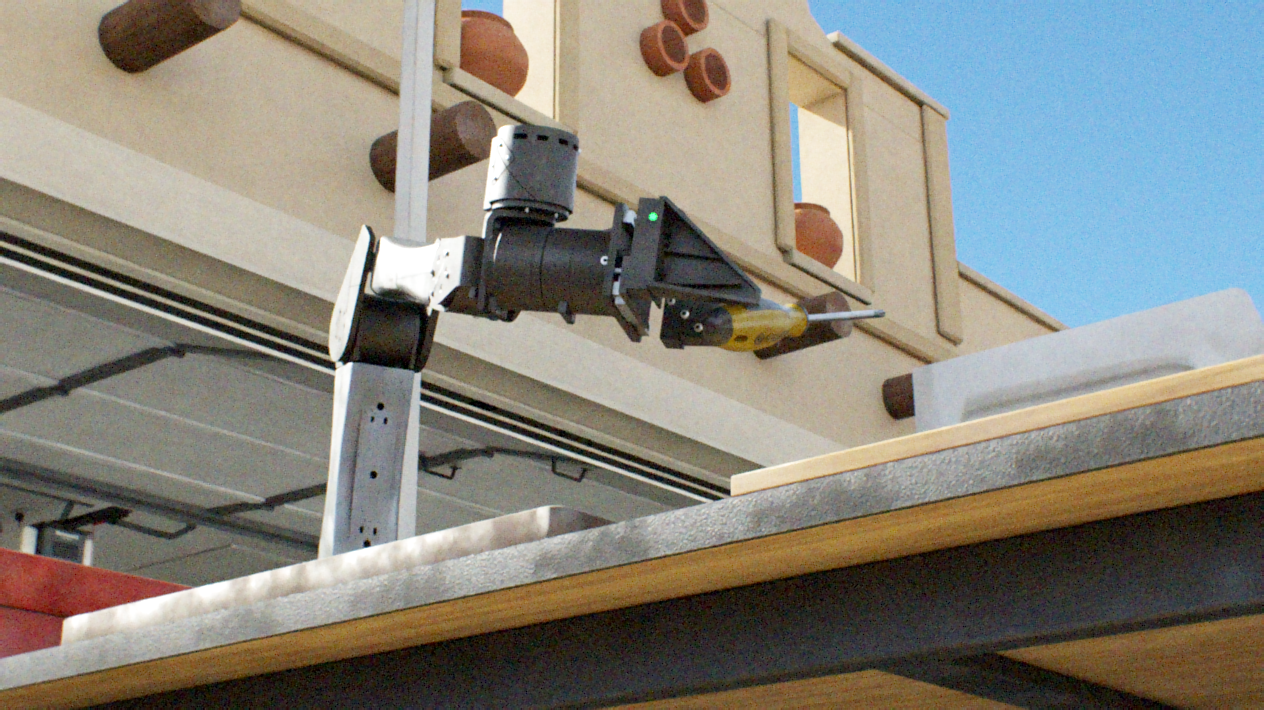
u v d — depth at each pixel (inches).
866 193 252.58
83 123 150.99
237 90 165.59
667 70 219.49
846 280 241.49
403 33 102.93
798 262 232.86
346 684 38.08
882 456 29.21
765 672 31.36
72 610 49.66
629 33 218.24
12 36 147.48
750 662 31.62
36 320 186.43
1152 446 25.20
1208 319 129.48
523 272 50.64
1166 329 131.36
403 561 35.75
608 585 32.19
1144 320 132.68
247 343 174.88
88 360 197.87
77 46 152.43
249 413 215.24
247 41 168.07
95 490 245.88
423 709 36.42
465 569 33.17
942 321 262.16
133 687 41.47
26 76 147.61
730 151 229.80
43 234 152.32
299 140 170.27
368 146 177.49
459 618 34.70
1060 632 28.11
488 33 194.15
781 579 31.84
